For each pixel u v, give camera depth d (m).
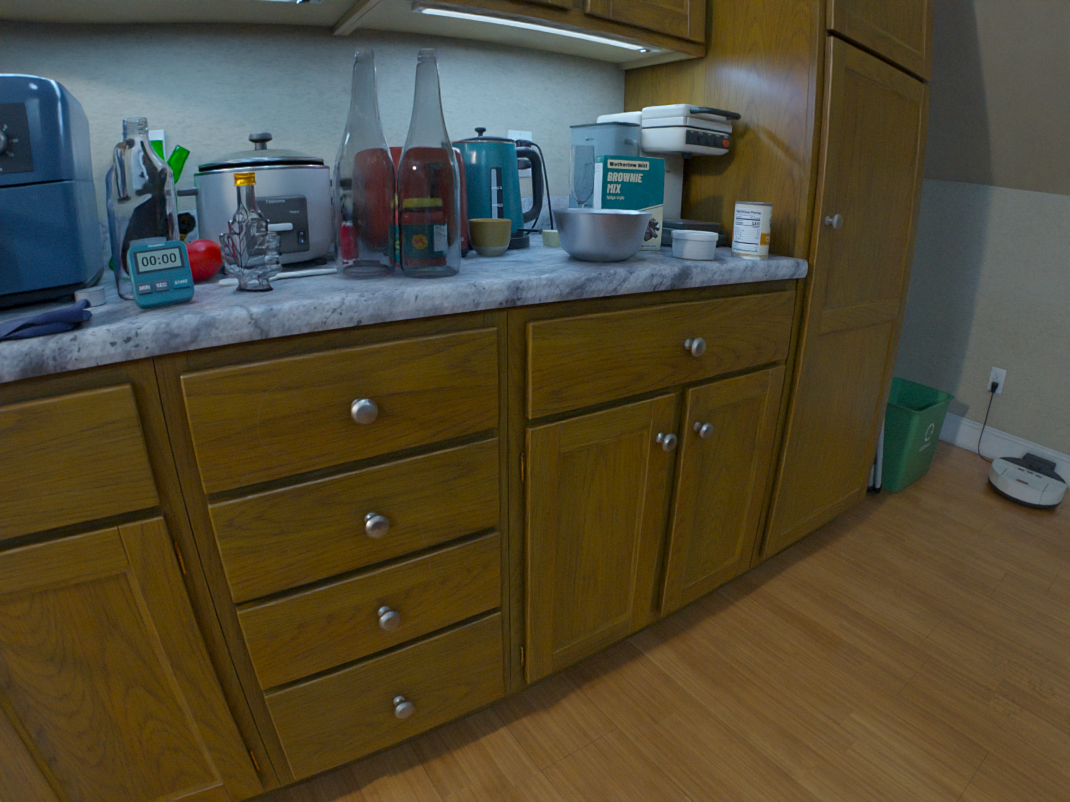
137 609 0.630
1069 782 0.878
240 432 0.646
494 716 1.156
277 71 1.057
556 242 1.214
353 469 0.754
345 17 1.004
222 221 0.828
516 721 1.145
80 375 0.543
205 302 0.647
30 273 0.621
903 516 1.895
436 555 0.859
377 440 0.751
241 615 0.708
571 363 0.895
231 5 0.868
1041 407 2.098
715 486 1.230
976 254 2.239
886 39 1.144
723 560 1.349
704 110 1.129
